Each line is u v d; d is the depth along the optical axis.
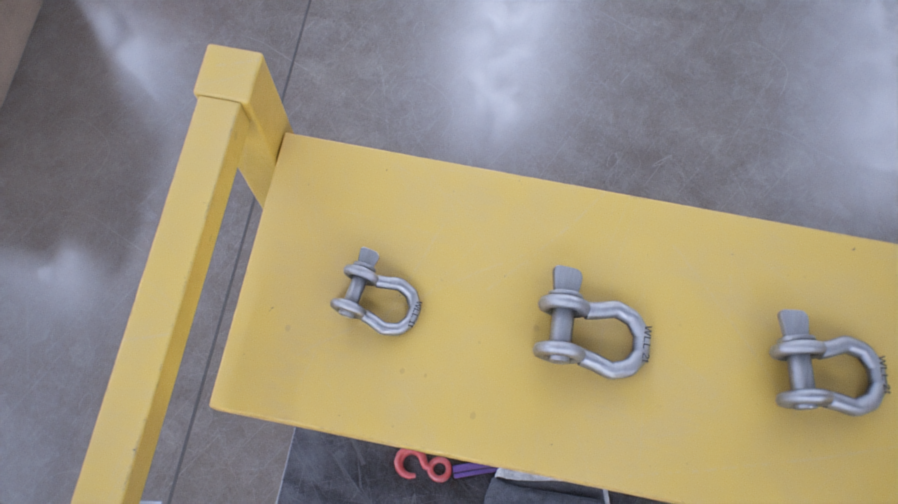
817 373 0.577
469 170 0.623
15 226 2.066
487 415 0.569
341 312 0.571
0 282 2.023
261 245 0.606
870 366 0.568
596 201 0.615
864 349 0.568
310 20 2.239
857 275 0.598
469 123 2.148
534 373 0.578
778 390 0.574
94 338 1.982
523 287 0.596
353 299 0.574
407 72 2.192
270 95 0.584
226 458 1.899
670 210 0.613
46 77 2.189
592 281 0.597
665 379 0.576
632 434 0.565
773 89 2.175
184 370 1.959
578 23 2.235
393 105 2.163
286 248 0.605
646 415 0.569
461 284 0.597
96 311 2.001
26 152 2.125
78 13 2.246
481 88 2.177
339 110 2.159
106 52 2.210
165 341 0.493
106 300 2.009
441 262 0.602
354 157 0.626
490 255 0.603
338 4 2.253
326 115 2.155
